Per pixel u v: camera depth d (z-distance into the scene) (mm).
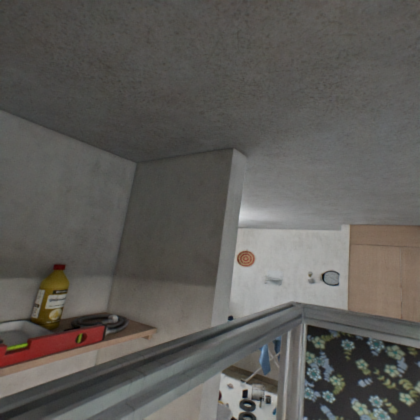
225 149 1013
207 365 203
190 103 715
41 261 931
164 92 674
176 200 1079
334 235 3382
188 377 182
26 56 585
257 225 3551
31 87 702
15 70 637
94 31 499
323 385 388
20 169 883
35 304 862
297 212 2292
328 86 600
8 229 854
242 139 916
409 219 2196
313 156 1016
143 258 1095
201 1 422
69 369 1008
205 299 897
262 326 279
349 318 366
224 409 1258
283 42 488
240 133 871
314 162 1078
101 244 1120
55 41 533
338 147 917
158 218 1107
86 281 1064
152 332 949
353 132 803
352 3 408
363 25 442
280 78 586
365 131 791
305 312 396
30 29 509
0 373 592
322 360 396
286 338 401
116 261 1176
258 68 560
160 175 1166
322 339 402
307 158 1041
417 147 869
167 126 862
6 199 851
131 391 142
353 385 370
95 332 784
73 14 467
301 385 392
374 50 491
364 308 2518
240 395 1772
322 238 3448
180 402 852
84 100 743
